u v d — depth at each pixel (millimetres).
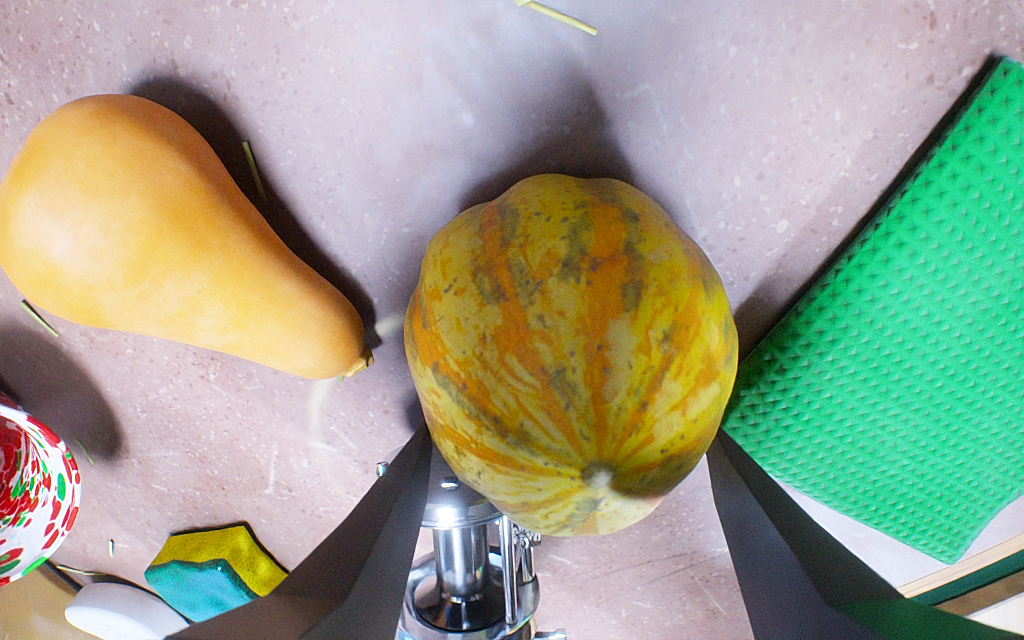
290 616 87
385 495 120
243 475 246
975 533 199
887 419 178
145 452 247
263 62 151
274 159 166
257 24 146
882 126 142
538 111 151
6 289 206
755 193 156
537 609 186
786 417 181
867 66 135
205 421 230
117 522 283
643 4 134
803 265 165
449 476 169
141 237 123
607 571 254
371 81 151
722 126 147
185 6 145
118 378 223
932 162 136
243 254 146
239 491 253
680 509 227
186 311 139
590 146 154
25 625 291
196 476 251
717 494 133
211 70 153
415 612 185
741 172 153
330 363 171
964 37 127
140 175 122
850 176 150
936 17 126
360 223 174
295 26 145
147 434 240
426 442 143
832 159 148
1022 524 216
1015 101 122
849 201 154
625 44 140
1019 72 119
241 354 159
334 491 244
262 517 261
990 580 276
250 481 248
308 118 158
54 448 208
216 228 139
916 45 130
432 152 160
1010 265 145
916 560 232
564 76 145
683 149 152
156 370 218
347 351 173
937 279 150
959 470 187
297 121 159
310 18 144
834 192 153
